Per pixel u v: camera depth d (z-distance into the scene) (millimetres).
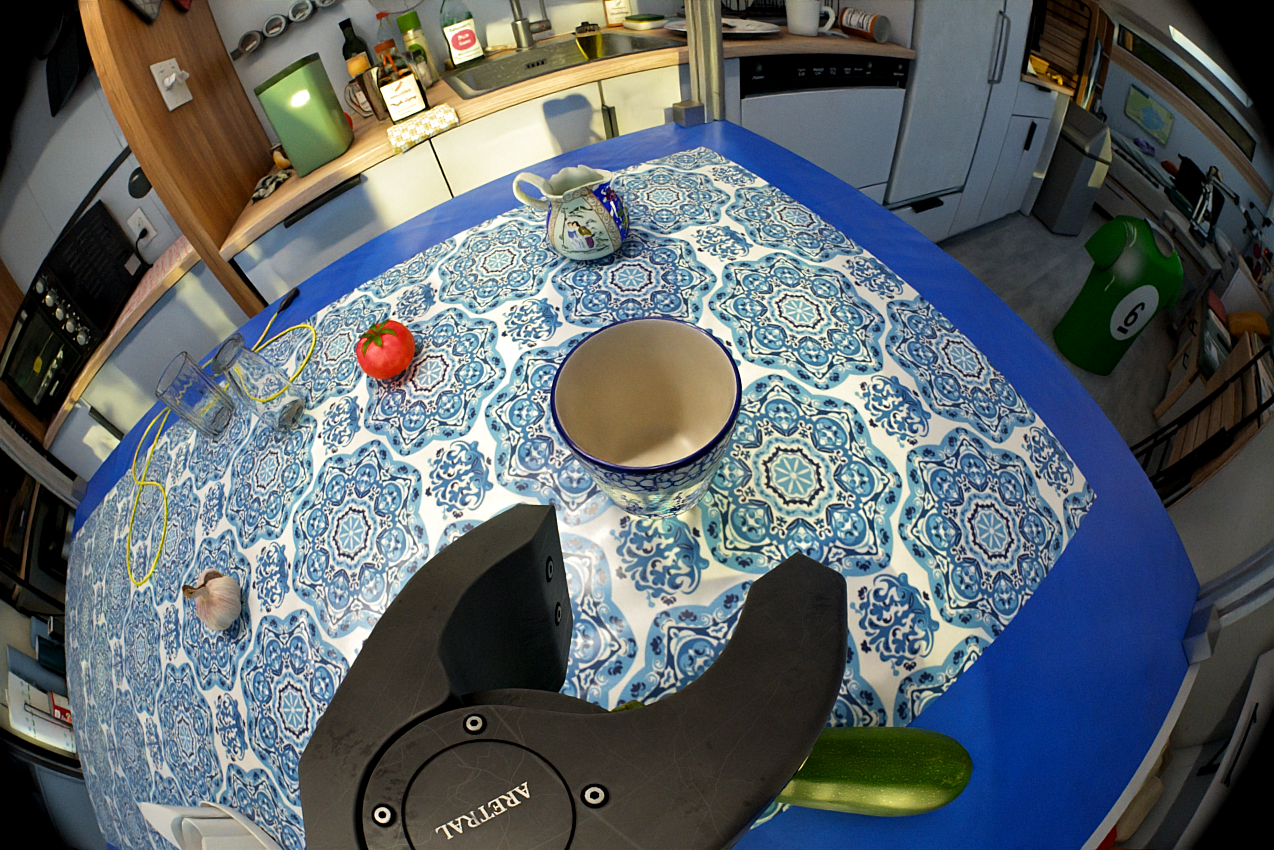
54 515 427
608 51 845
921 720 184
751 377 326
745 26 718
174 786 154
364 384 380
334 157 545
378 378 360
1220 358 558
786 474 282
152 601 271
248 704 220
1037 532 225
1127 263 744
